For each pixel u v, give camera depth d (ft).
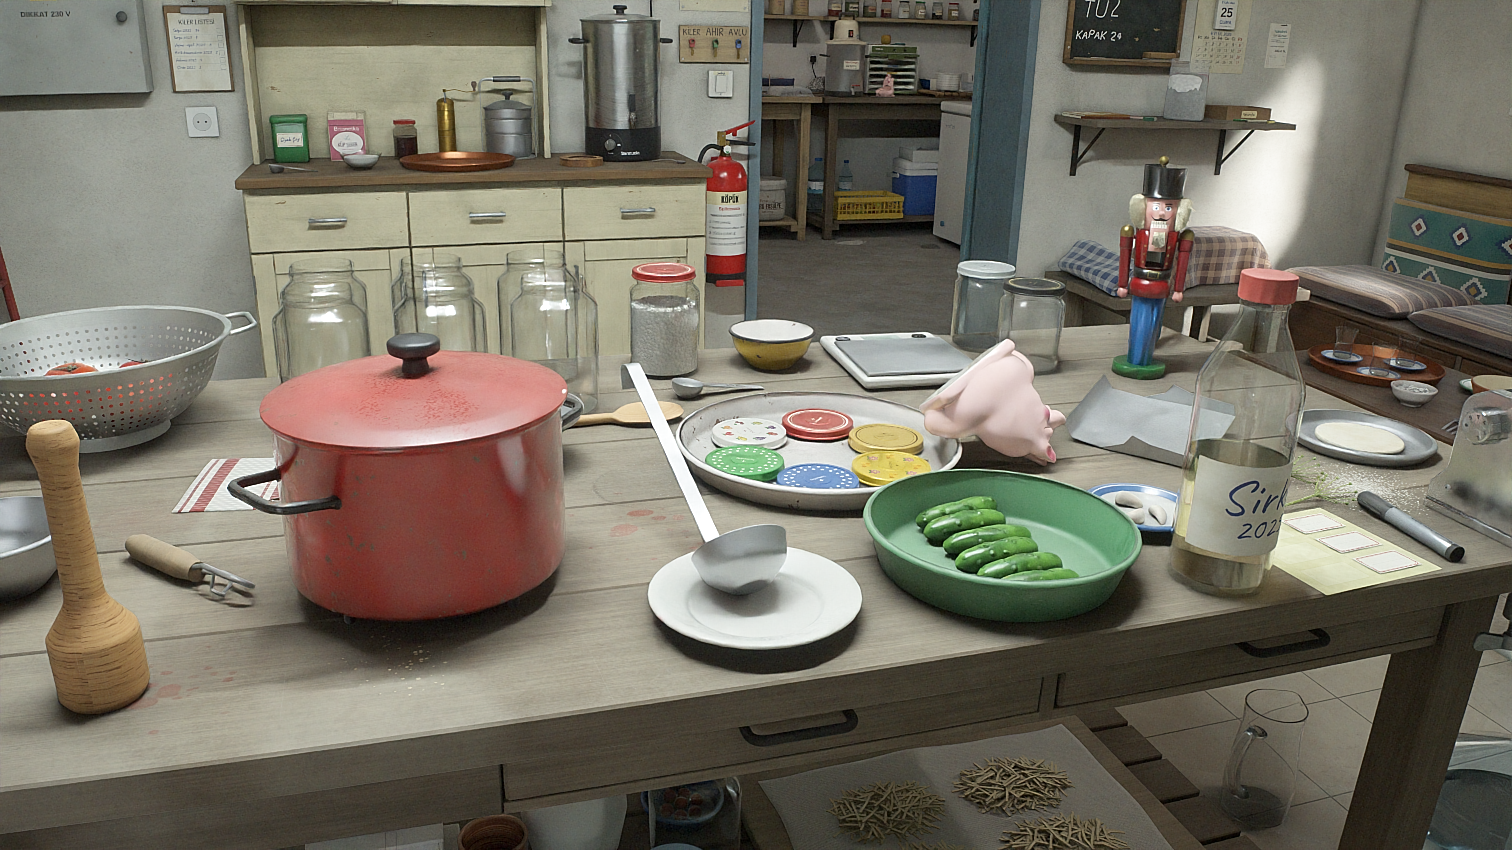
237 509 3.427
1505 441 3.347
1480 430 3.379
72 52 9.442
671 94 11.422
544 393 2.836
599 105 10.417
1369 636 3.611
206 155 10.330
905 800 5.024
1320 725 6.926
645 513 3.487
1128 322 12.331
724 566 2.827
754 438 4.018
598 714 2.493
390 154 10.782
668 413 4.315
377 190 9.543
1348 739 6.784
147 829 2.588
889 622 2.880
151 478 3.650
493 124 10.564
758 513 3.507
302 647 2.692
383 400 2.656
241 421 4.189
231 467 3.729
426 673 2.602
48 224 10.115
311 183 9.275
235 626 2.774
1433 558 3.286
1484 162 13.076
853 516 3.501
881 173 24.433
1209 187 13.710
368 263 9.669
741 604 2.907
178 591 2.934
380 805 2.750
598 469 3.820
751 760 3.026
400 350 2.764
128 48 9.565
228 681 2.541
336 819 2.727
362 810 2.740
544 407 2.767
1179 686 3.436
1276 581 3.132
